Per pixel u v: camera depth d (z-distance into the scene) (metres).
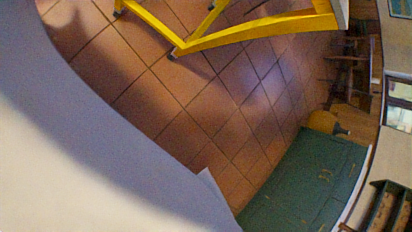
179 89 0.865
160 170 0.147
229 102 1.063
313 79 1.725
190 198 0.146
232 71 1.021
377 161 1.095
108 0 0.561
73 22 0.506
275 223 1.153
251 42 1.055
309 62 1.589
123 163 0.095
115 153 0.097
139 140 0.171
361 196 1.029
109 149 0.093
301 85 1.562
